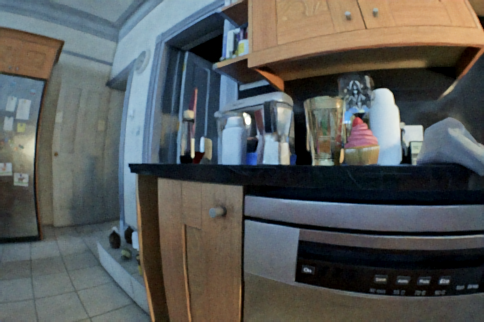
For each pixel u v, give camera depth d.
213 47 2.555
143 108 1.866
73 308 0.726
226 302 0.394
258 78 1.085
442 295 0.158
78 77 2.261
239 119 0.537
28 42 1.177
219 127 0.916
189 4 1.596
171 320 0.522
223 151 0.534
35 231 1.328
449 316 0.139
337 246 0.275
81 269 1.187
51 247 1.361
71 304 0.752
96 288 1.012
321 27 0.583
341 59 0.719
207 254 0.430
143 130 1.790
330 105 0.306
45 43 1.364
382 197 0.305
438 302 0.159
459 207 0.167
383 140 0.360
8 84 1.046
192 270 0.469
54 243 1.466
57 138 1.976
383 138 0.360
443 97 0.554
